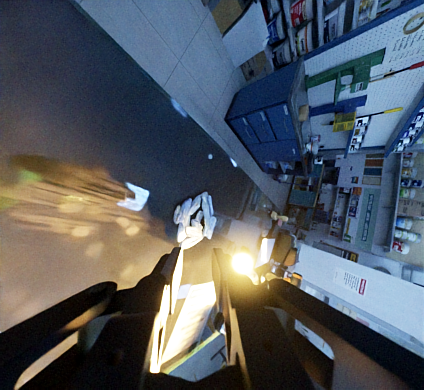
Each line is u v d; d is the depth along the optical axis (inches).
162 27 38.58
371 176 141.77
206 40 50.46
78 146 5.47
